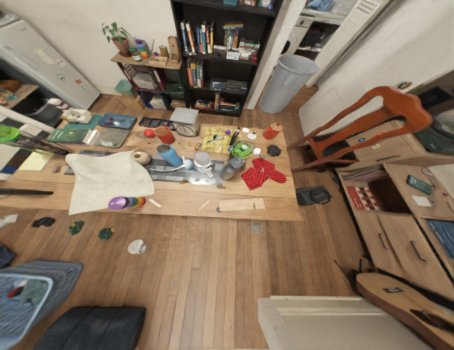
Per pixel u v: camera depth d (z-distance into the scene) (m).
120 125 0.720
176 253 1.033
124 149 0.653
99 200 0.528
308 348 0.651
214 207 0.559
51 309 0.798
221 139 0.741
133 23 1.077
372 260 1.077
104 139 0.650
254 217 0.555
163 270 0.976
